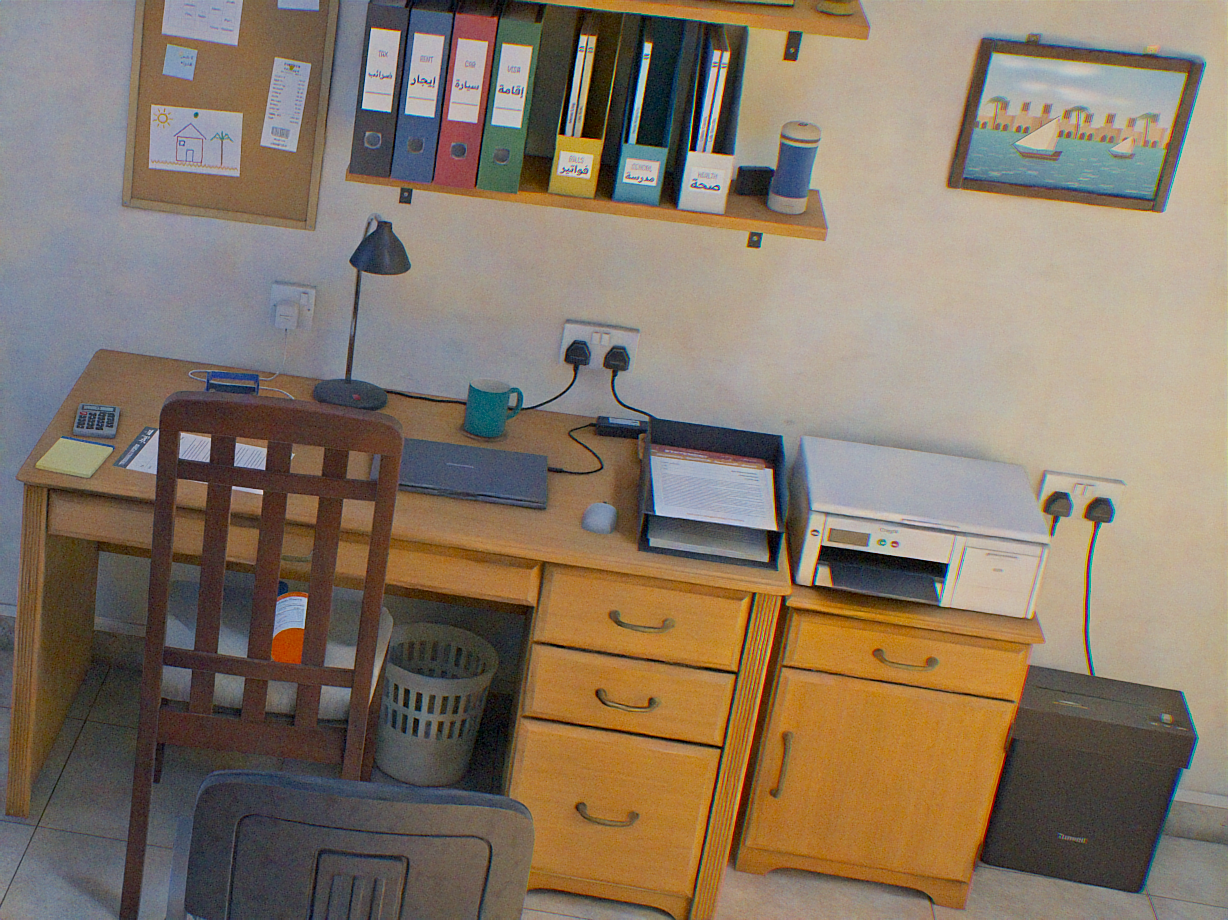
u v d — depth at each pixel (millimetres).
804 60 4359
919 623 4265
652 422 4359
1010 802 4605
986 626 4255
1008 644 4270
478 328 4680
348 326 4726
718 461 4318
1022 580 4253
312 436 3804
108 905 4288
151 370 4728
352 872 3245
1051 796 4579
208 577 4019
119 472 4245
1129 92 4271
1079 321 4466
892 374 4570
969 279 4470
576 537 4147
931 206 4426
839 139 4406
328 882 3260
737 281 4549
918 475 4440
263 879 3285
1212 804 4802
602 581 4114
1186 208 4348
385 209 4614
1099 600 4683
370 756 4610
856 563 4313
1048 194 4359
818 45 4343
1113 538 4626
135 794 4198
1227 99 4260
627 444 4571
